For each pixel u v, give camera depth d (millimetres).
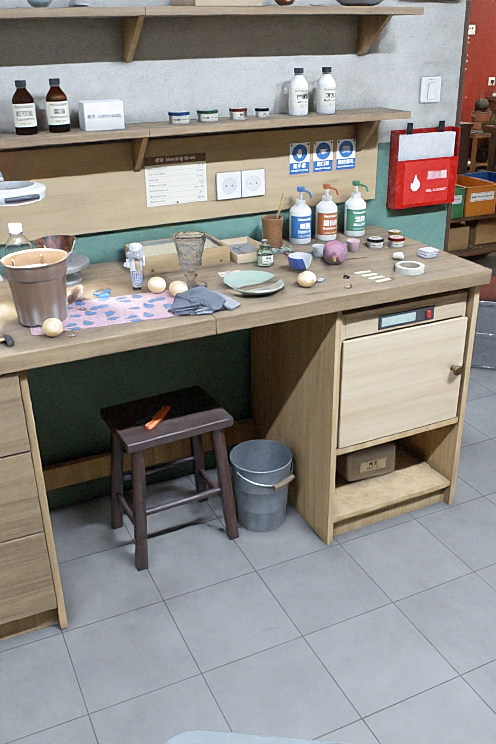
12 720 1759
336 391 2119
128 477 2384
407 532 2404
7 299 1978
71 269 2024
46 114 2050
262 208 2427
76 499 2578
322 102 2285
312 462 2332
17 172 2058
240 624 2043
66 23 1981
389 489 2461
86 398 2444
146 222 2277
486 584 2170
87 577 2229
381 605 2100
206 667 1904
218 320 1828
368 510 2378
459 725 1726
